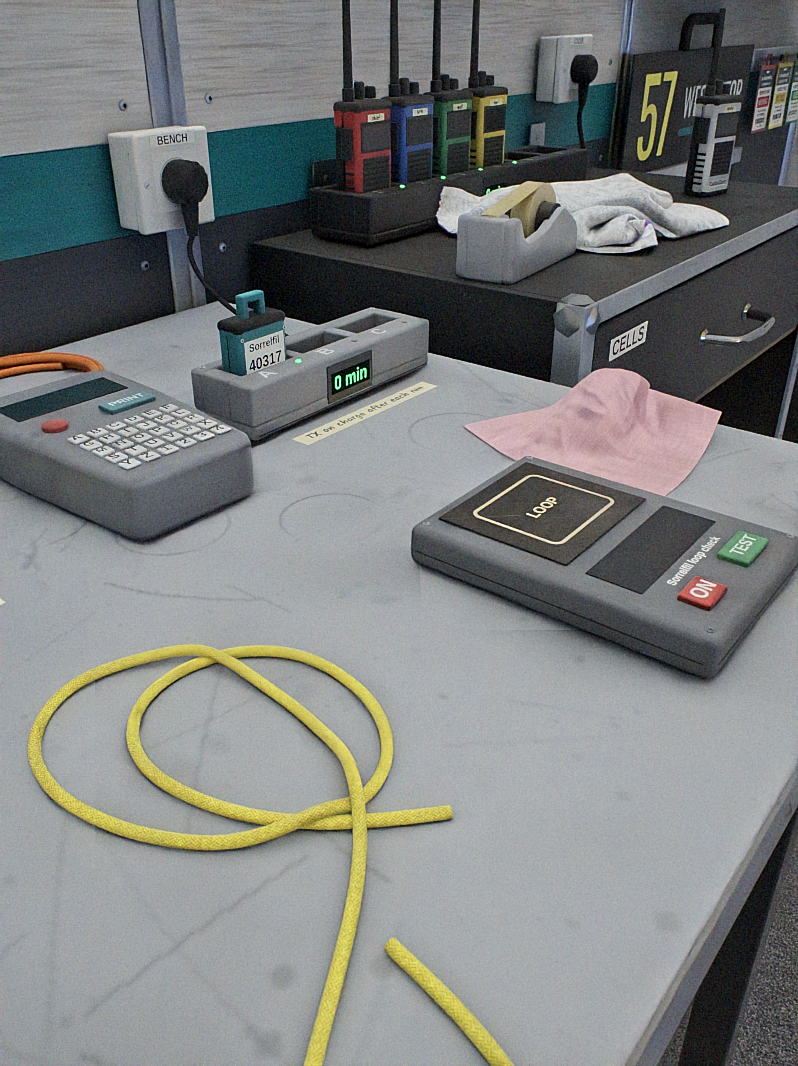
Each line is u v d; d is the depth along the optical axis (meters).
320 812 0.336
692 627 0.408
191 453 0.531
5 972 0.292
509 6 1.214
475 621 0.457
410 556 0.512
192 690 0.411
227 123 0.916
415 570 0.499
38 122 0.766
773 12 1.914
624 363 0.861
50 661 0.430
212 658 0.420
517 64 1.267
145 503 0.509
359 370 0.702
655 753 0.376
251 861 0.329
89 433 0.553
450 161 1.049
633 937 0.302
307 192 1.029
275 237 1.000
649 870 0.325
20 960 0.295
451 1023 0.276
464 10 1.146
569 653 0.435
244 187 0.957
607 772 0.367
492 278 0.827
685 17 1.614
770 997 1.250
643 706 0.401
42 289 0.814
